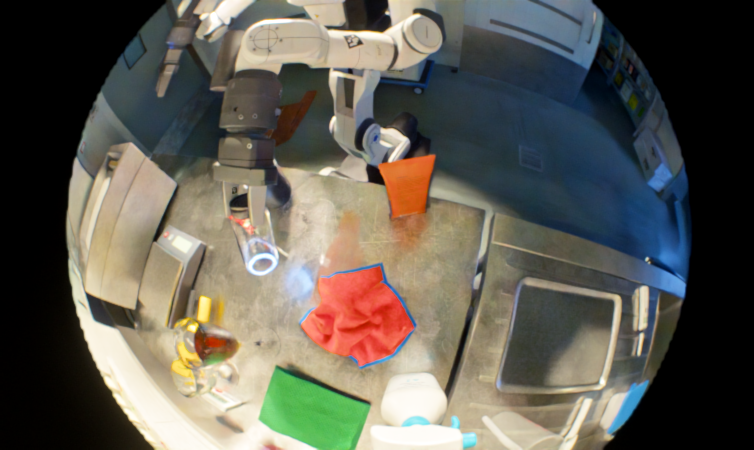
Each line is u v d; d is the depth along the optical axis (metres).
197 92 1.963
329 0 0.413
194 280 0.510
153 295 0.436
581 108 1.715
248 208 0.328
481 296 0.442
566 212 1.363
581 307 0.393
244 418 0.378
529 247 0.459
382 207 0.525
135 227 0.476
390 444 0.161
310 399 0.381
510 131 1.640
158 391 0.307
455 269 0.462
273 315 0.464
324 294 0.420
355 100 0.785
